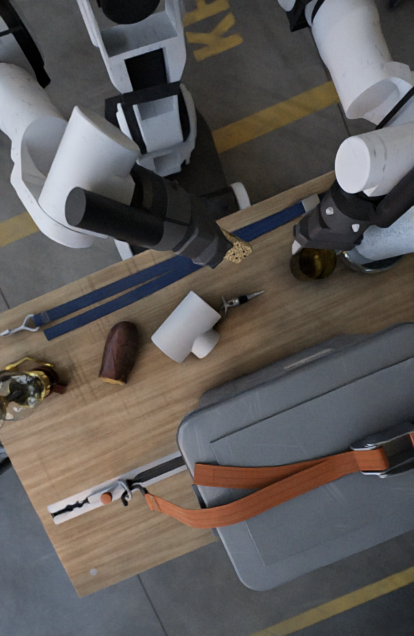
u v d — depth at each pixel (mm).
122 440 730
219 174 1302
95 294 701
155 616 1624
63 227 313
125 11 529
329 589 1638
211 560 1609
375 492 508
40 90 367
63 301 703
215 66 1430
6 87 348
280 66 1437
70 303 701
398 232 539
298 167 1473
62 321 706
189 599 1622
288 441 498
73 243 327
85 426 725
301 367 508
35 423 722
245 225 701
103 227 289
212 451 500
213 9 1411
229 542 512
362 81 381
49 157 356
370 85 377
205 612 1629
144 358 717
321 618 1649
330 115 1460
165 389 724
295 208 692
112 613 1616
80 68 1415
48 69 1412
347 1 376
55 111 341
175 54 610
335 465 496
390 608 1656
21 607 1600
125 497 720
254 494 491
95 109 1430
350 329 725
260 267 709
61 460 730
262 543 510
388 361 497
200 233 412
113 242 1476
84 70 1416
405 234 528
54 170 294
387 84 384
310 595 1638
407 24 1439
